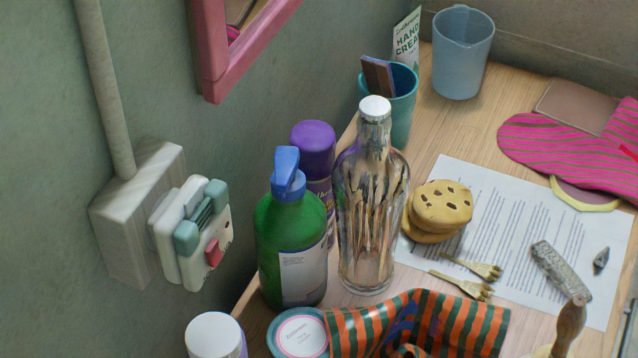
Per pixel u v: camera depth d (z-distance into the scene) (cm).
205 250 60.3
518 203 96.4
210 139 74.0
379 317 77.4
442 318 78.4
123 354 70.1
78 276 59.5
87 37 50.1
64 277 57.7
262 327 85.0
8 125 47.0
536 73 115.8
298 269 80.0
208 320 69.7
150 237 61.2
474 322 77.5
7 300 51.8
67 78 51.2
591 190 96.6
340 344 76.3
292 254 78.1
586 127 102.9
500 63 114.5
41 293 55.4
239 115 78.4
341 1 95.4
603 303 86.2
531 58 114.4
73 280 59.0
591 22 106.0
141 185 59.1
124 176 59.3
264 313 86.2
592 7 104.4
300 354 76.9
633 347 167.3
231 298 91.2
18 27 45.1
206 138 73.2
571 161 99.7
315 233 77.8
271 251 78.6
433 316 79.1
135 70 58.6
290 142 80.7
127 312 68.7
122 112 55.8
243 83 77.0
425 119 106.5
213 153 75.5
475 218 94.8
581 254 90.9
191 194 58.1
